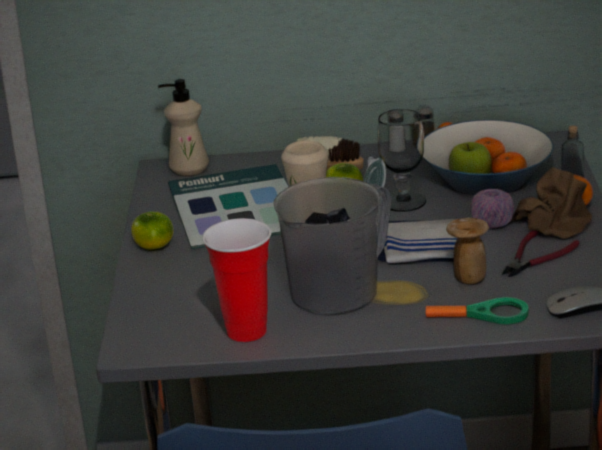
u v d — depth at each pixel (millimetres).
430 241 2375
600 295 2151
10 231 4245
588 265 2281
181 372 2117
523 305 2167
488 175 2459
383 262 2342
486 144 2596
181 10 2678
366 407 3063
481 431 3078
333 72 2734
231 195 2591
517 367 3023
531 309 2175
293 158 2308
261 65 2727
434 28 2696
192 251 2424
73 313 2959
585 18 2688
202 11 2679
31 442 3268
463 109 2768
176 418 3072
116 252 2898
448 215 2472
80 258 2903
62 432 3297
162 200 2608
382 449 1824
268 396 3049
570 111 2770
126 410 3063
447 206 2503
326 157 2322
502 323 2142
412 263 2331
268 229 2112
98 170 2819
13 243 4173
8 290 3922
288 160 2313
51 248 2883
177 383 3034
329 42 2707
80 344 2991
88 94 2749
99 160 2810
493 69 2732
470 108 2767
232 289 2104
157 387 2190
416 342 2118
